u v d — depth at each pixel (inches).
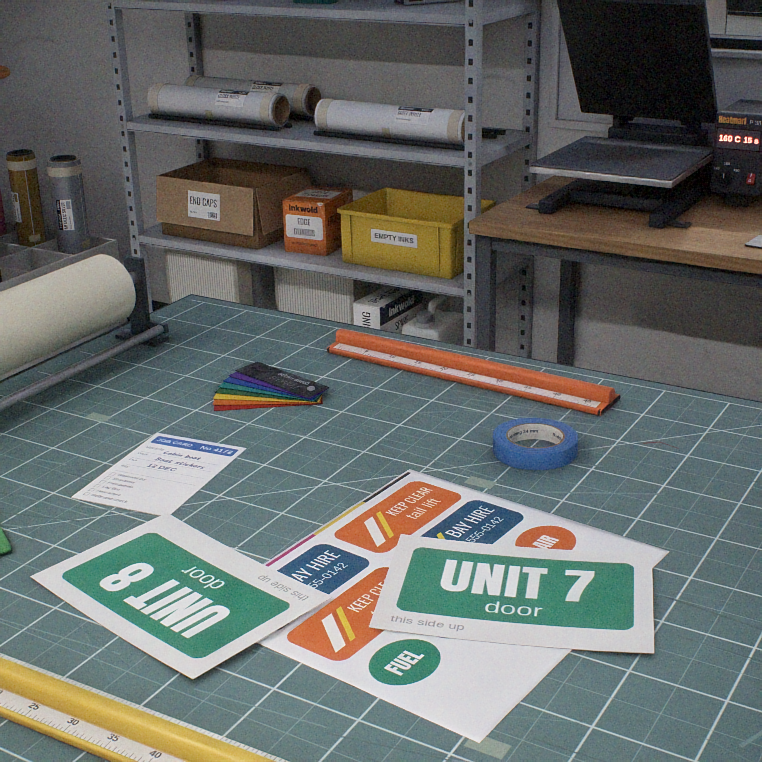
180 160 175.40
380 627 51.81
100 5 172.96
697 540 58.20
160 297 186.96
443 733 45.79
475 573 55.83
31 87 185.41
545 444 68.05
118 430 71.01
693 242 116.00
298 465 66.37
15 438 70.33
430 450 67.69
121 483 64.80
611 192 126.83
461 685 48.39
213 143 171.23
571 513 60.86
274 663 50.03
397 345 79.44
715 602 53.36
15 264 170.98
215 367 79.54
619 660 49.68
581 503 61.77
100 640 51.79
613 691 47.85
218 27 163.89
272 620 52.45
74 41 177.79
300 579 55.79
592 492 62.81
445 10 131.90
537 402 73.30
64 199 169.19
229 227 155.05
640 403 72.83
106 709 45.76
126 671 49.76
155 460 67.22
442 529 59.65
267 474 65.48
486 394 74.56
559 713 46.70
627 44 123.41
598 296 149.00
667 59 122.74
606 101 130.94
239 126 151.28
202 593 54.85
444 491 63.25
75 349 83.08
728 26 220.10
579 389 72.74
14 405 74.65
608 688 48.03
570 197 128.94
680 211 124.23
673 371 147.37
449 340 147.02
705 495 62.24
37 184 174.65
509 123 147.02
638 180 119.06
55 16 177.98
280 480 64.81
